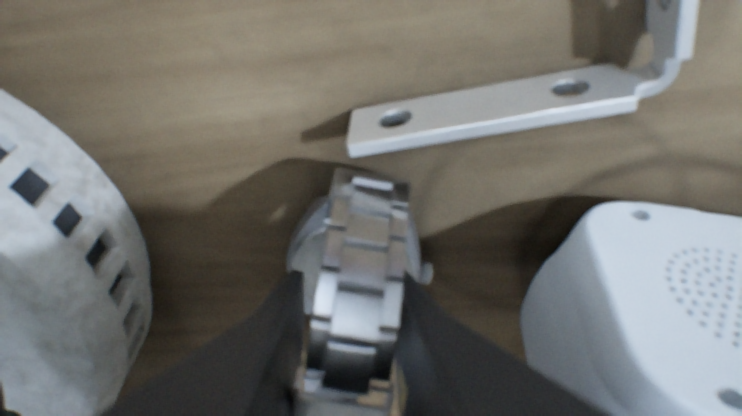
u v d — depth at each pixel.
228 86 0.137
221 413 0.069
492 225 0.158
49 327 0.136
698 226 0.137
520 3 0.120
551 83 0.124
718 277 0.123
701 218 0.140
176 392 0.074
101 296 0.140
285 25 0.127
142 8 0.127
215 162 0.152
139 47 0.133
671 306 0.114
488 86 0.130
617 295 0.115
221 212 0.162
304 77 0.134
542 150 0.142
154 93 0.140
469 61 0.129
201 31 0.129
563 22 0.122
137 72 0.137
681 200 0.148
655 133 0.136
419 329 0.095
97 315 0.140
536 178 0.147
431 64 0.130
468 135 0.120
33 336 0.139
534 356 0.139
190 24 0.128
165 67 0.135
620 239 0.129
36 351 0.143
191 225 0.166
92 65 0.137
